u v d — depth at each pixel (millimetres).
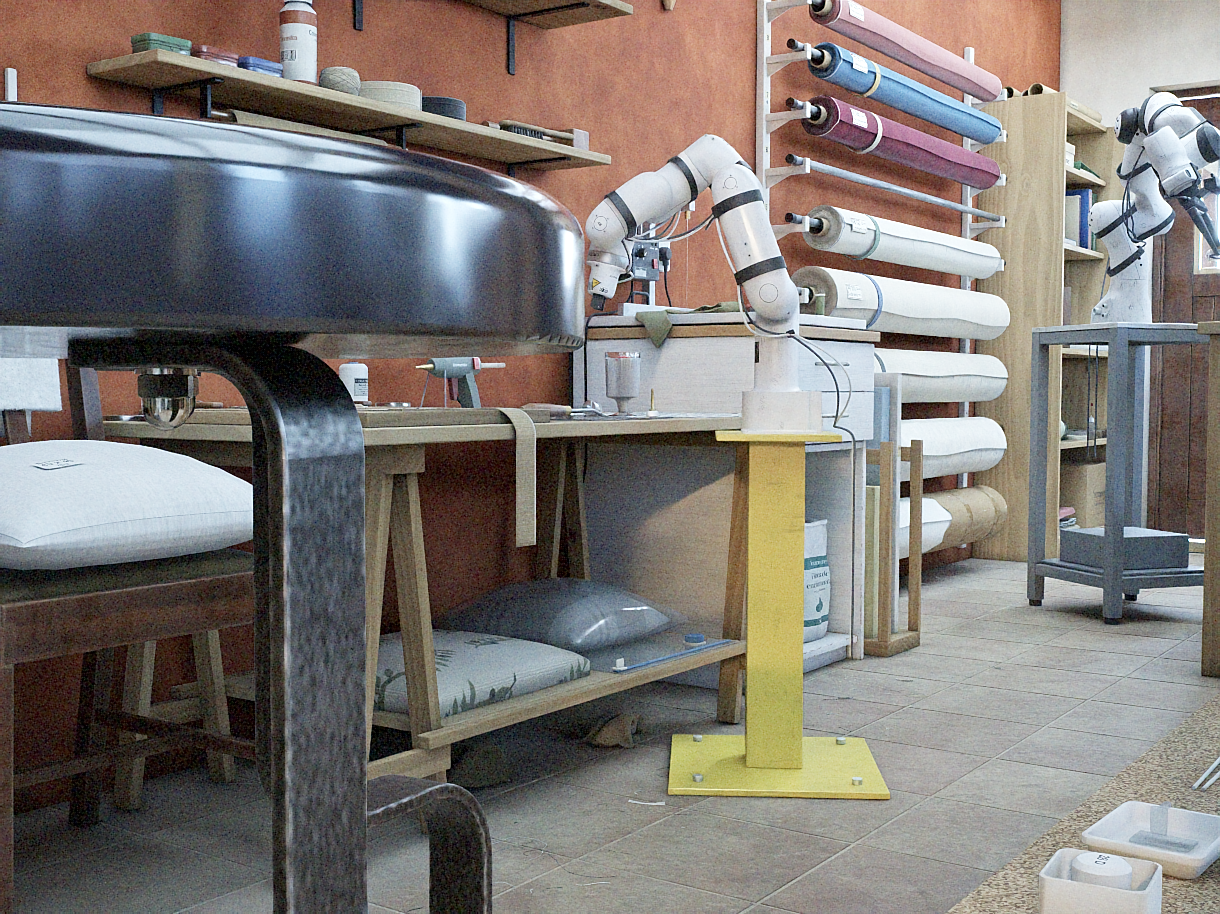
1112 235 4297
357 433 356
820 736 2806
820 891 1941
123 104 2396
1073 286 6325
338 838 353
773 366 2497
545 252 347
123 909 1866
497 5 3129
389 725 2226
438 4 3033
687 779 2451
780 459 2494
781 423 2479
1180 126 3848
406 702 2232
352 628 356
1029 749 2709
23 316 252
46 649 1614
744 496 2933
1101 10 6378
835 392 3409
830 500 3630
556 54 3379
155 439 2330
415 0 2974
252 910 1864
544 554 3219
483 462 3206
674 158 2527
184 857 2073
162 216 262
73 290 255
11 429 2072
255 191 272
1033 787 2450
